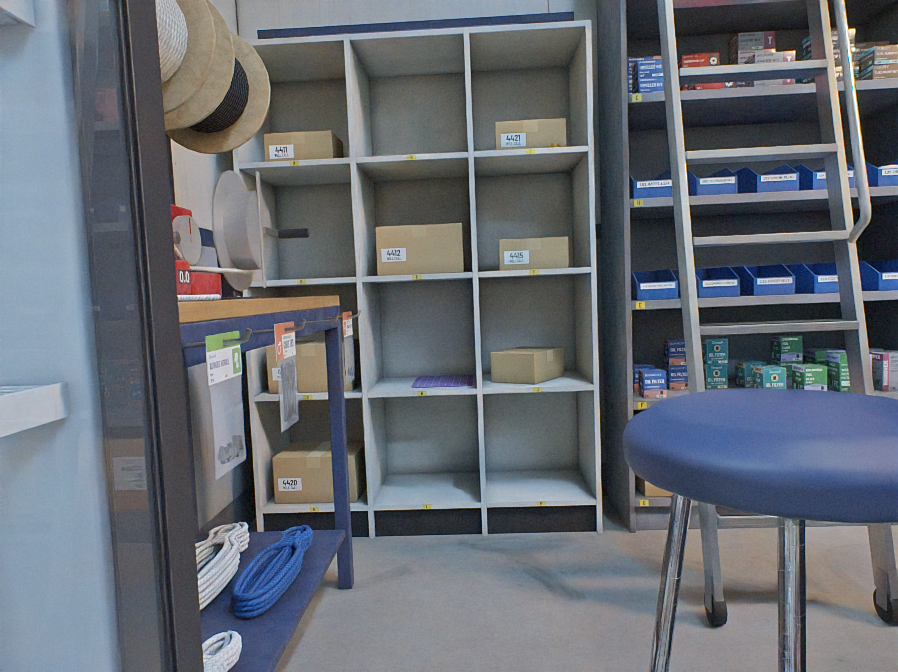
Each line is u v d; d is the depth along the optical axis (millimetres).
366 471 2285
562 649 1557
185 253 1266
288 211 2618
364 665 1523
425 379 2519
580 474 2568
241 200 1572
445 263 2256
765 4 2246
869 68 2170
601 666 1482
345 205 2607
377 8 2552
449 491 2419
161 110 578
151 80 562
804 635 578
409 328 2635
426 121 2568
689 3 1896
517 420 2646
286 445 2640
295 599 1478
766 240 1727
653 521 2277
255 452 2296
